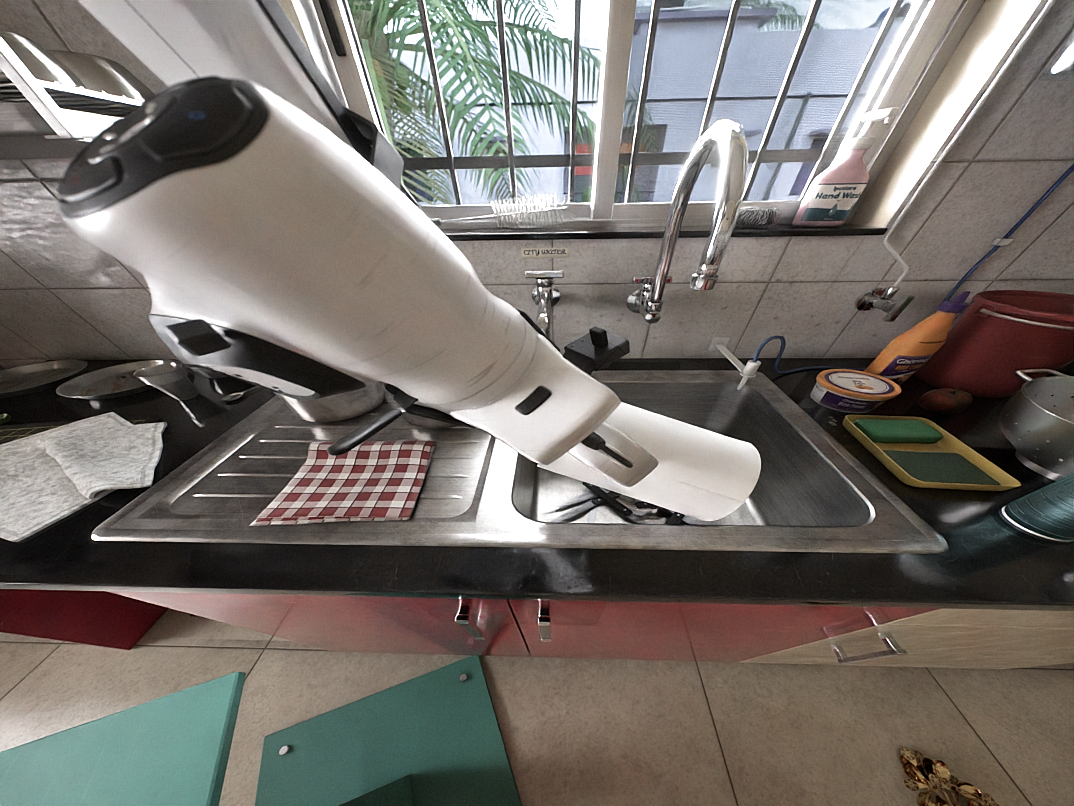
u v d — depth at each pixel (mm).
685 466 336
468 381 167
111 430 548
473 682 893
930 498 425
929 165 499
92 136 343
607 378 700
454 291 133
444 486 459
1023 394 441
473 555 368
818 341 737
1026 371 491
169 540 388
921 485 429
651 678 903
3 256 636
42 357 825
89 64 379
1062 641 540
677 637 597
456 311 137
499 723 832
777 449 587
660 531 388
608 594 331
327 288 106
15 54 282
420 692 877
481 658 948
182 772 230
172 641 996
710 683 892
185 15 109
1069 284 629
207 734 246
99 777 229
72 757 237
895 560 356
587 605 432
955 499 423
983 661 736
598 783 746
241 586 343
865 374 606
